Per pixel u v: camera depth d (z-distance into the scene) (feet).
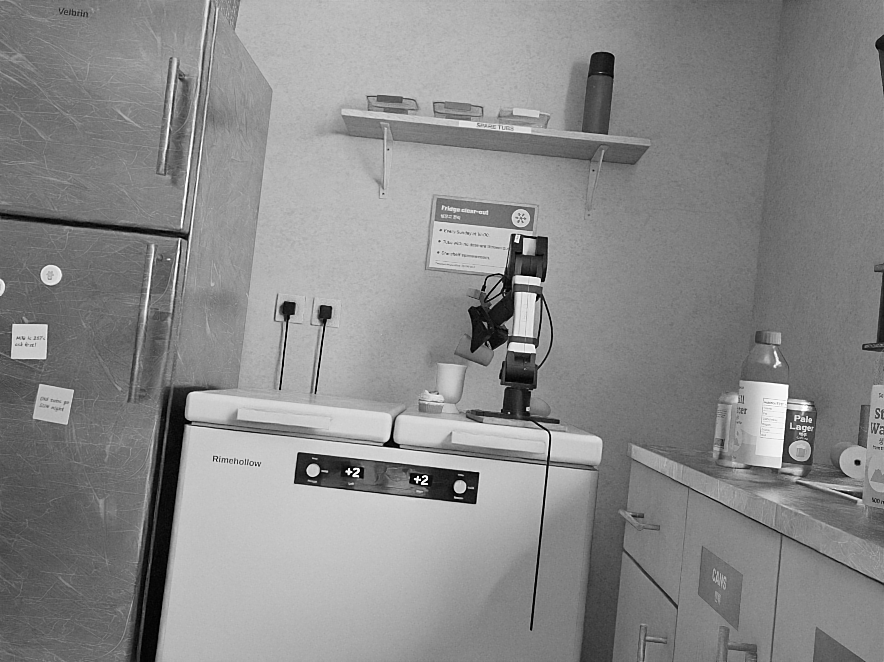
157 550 6.559
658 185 8.647
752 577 3.491
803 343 7.225
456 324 8.633
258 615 6.253
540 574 6.218
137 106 6.396
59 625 6.240
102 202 6.371
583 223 8.648
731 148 8.646
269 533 6.277
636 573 5.489
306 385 8.642
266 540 6.275
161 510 6.548
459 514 6.250
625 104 8.691
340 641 6.230
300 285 8.688
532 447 6.131
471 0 8.776
